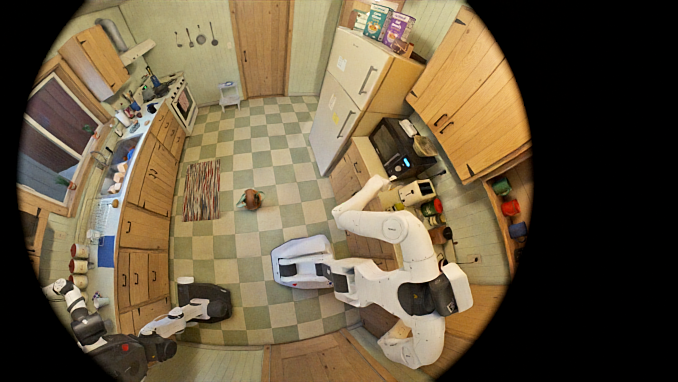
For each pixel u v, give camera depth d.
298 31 1.734
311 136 2.174
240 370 0.668
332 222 1.749
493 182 0.342
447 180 0.733
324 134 1.696
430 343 0.127
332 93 1.306
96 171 0.953
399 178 0.945
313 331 1.133
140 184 1.177
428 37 0.537
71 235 0.569
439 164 0.799
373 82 0.740
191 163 2.144
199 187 1.949
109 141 1.135
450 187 0.707
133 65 1.341
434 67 0.474
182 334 1.029
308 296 1.343
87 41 0.421
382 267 0.902
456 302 0.134
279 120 2.577
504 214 0.241
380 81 0.709
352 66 0.890
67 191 0.630
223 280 1.416
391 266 0.804
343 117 1.212
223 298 1.178
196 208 1.807
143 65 1.555
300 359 0.783
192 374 0.530
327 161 1.728
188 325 0.987
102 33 0.532
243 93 2.733
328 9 1.382
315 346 0.934
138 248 0.999
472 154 0.389
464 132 0.416
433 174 0.867
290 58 2.182
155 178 1.436
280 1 1.321
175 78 1.923
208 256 1.537
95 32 0.454
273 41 1.920
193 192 1.912
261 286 1.402
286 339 1.094
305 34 1.783
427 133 0.873
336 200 1.753
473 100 0.318
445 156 0.734
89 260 0.615
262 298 1.336
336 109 1.304
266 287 1.398
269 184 1.990
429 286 0.206
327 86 1.370
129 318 0.578
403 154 0.829
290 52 2.064
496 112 0.215
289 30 1.705
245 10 1.394
